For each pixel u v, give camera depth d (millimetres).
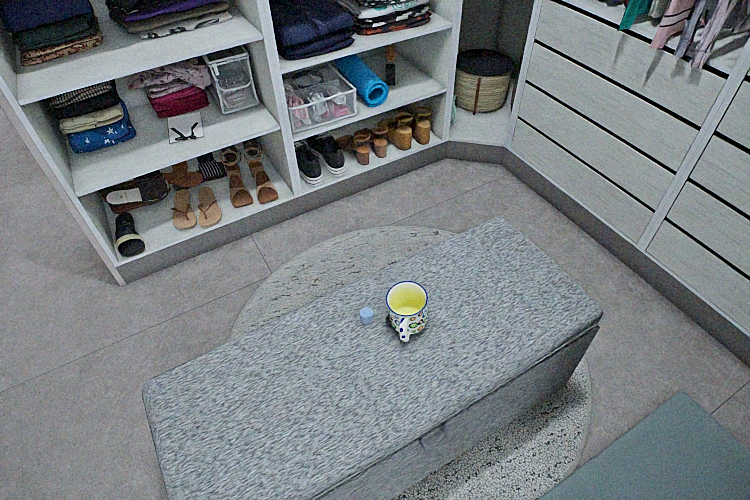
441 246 1247
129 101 1761
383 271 1196
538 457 1286
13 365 1527
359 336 1063
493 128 2196
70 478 1280
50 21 1300
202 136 1621
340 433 919
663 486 1223
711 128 1284
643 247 1655
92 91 1505
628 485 1228
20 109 1209
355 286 1166
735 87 1187
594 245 1832
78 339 1594
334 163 1919
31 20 1265
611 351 1514
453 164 2202
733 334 1464
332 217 1977
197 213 1846
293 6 1607
